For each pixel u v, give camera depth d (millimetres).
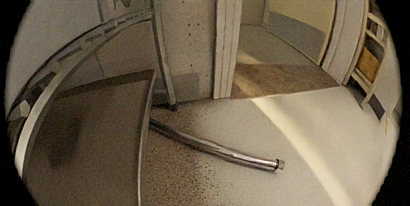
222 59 360
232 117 406
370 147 176
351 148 237
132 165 167
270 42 1016
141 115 244
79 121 221
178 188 249
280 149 312
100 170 149
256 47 875
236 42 326
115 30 74
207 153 320
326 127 341
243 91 490
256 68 625
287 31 1010
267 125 377
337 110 399
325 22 507
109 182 137
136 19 115
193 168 289
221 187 252
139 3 219
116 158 172
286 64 693
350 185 132
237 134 360
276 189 229
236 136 355
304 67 684
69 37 50
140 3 220
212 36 318
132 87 313
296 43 931
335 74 587
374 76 237
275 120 390
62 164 127
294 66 677
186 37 310
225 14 269
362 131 267
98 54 277
